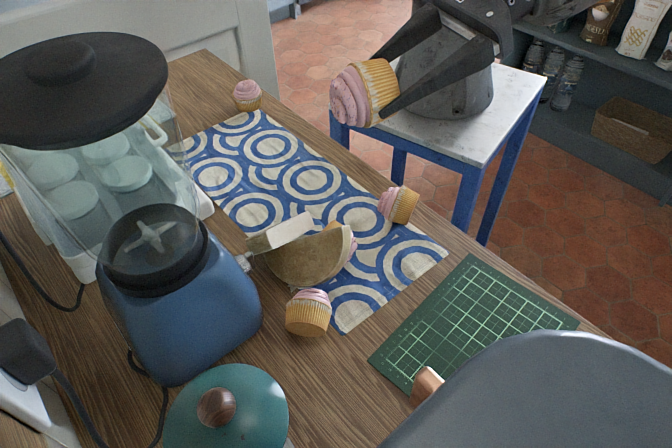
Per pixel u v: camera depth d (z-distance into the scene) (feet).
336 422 1.756
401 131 3.152
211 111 3.172
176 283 1.570
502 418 0.655
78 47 1.123
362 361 1.918
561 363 0.708
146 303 1.561
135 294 1.562
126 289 1.549
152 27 3.942
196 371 1.831
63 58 1.087
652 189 6.514
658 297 5.462
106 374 1.911
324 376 1.879
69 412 1.810
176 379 1.780
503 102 3.347
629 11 6.196
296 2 10.524
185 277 1.583
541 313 2.037
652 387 0.679
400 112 3.300
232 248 2.347
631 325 5.227
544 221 6.318
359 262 2.259
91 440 1.737
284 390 1.845
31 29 3.404
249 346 1.978
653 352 5.003
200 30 4.227
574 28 6.599
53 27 3.485
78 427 1.770
